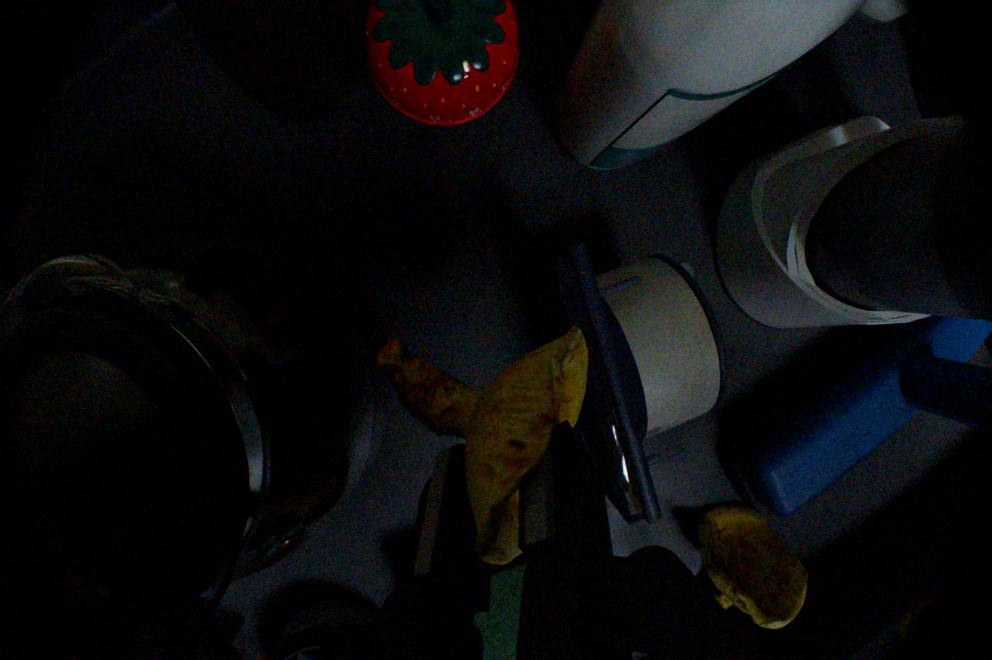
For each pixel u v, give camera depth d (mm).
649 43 115
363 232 217
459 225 220
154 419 97
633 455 155
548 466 102
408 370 122
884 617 209
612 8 121
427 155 215
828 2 93
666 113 137
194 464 99
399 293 221
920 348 208
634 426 155
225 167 209
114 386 94
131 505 93
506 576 205
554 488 99
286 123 209
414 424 227
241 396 112
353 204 215
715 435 240
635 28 116
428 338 224
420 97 159
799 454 206
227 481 103
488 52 154
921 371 197
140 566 98
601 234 225
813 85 226
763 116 225
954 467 258
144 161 205
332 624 213
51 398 89
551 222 223
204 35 136
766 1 92
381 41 151
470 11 150
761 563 224
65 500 87
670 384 161
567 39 215
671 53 112
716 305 233
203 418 99
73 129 200
